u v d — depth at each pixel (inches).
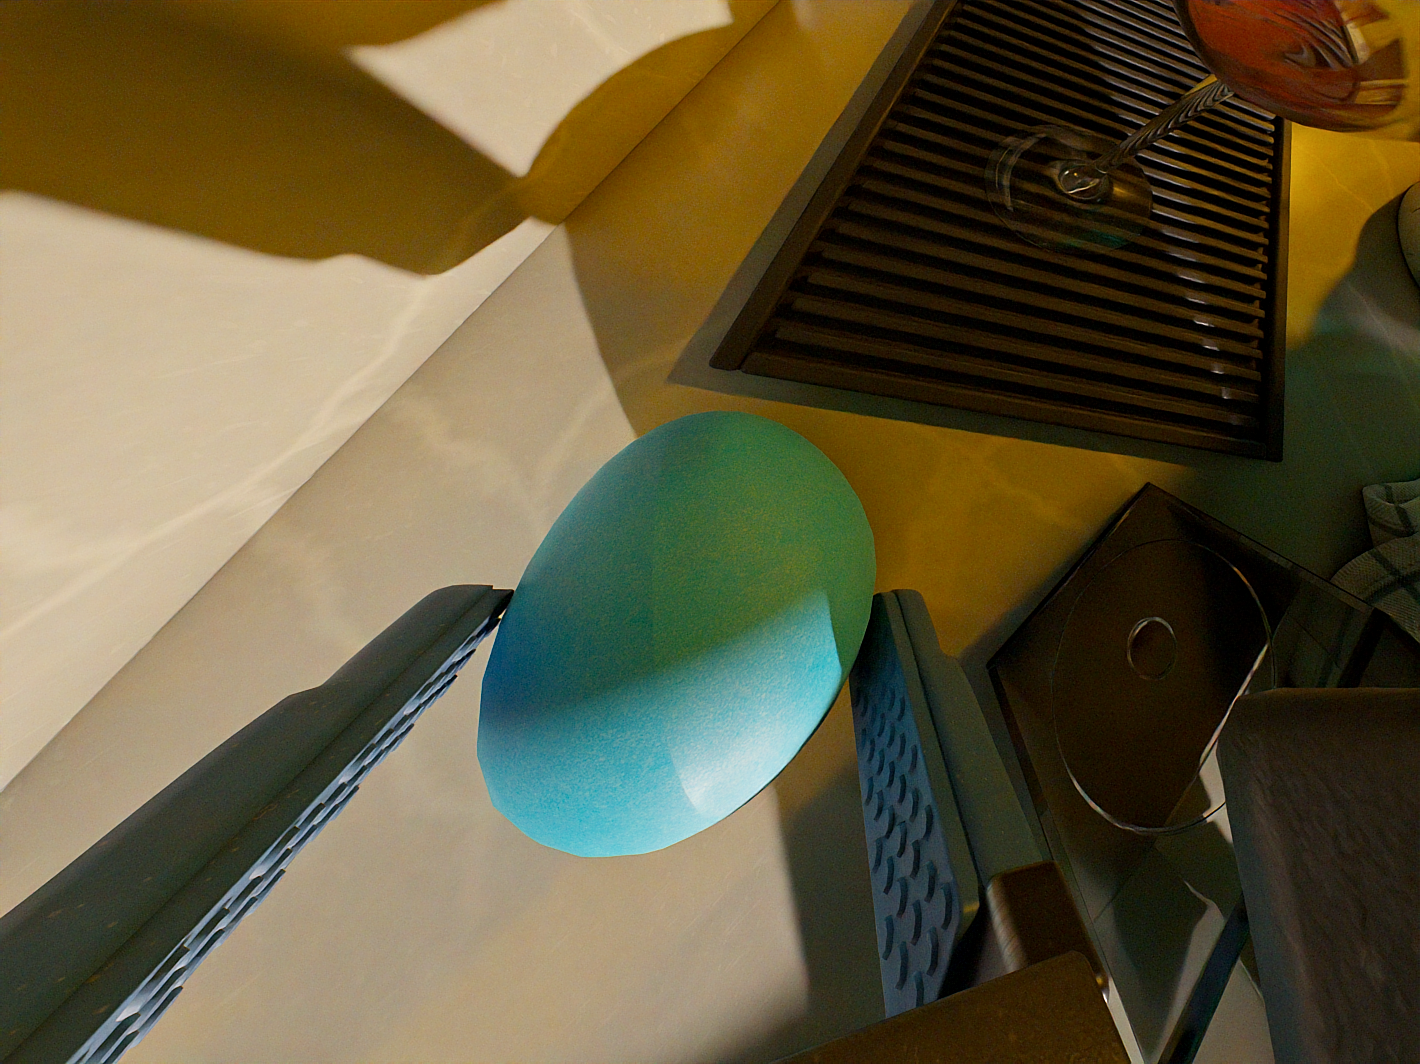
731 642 2.55
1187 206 7.57
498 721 2.31
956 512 5.04
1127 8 8.82
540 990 3.16
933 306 5.47
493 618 2.69
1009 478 5.35
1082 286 6.24
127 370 2.39
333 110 2.65
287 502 3.56
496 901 3.23
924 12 7.50
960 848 2.05
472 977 3.10
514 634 2.50
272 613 3.36
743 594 2.69
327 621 3.42
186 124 2.18
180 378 2.60
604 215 4.97
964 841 2.08
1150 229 7.06
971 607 4.77
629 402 4.46
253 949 2.88
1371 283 8.73
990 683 4.60
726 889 3.58
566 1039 3.13
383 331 3.56
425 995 3.02
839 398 5.07
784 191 5.70
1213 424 6.33
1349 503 6.77
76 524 2.50
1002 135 6.93
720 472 3.17
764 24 6.45
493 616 2.68
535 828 2.21
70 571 2.57
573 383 4.38
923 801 2.27
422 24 2.84
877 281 5.52
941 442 5.25
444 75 3.09
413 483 3.81
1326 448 6.99
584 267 4.74
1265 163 8.48
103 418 2.40
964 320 5.70
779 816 3.81
